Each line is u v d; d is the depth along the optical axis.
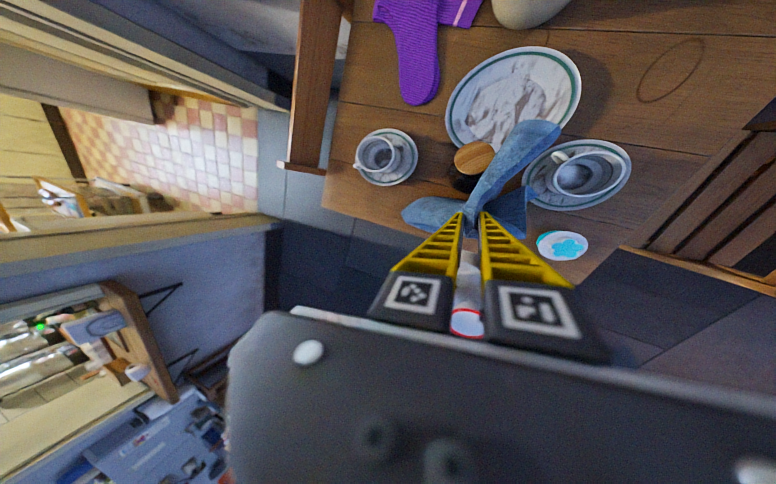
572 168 0.309
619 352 1.087
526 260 0.072
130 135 1.887
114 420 1.186
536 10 0.240
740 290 0.834
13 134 1.987
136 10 0.642
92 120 2.011
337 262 1.563
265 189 1.544
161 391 1.204
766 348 0.872
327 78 0.403
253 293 1.694
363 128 0.406
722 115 0.249
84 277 0.815
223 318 1.539
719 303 0.871
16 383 1.375
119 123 1.876
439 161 0.380
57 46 0.870
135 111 1.543
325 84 0.407
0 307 0.666
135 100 1.519
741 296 0.839
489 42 0.297
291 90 1.170
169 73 0.970
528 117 0.310
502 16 0.264
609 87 0.273
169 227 1.092
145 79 1.157
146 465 1.418
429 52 0.319
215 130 1.509
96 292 0.833
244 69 0.947
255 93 1.021
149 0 0.653
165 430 1.419
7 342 1.545
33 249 0.723
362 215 0.481
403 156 0.390
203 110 1.483
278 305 2.069
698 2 0.227
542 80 0.287
